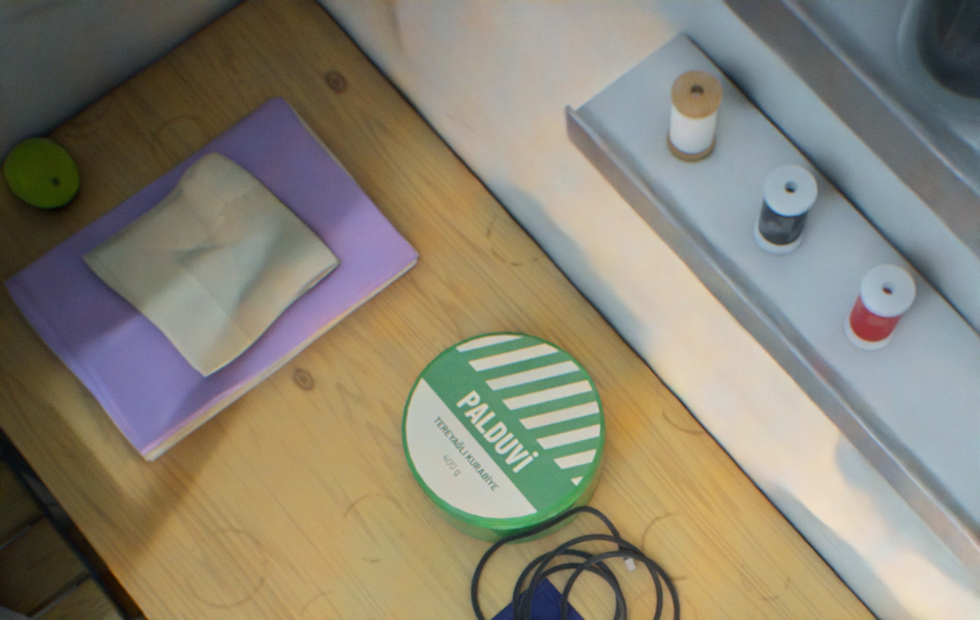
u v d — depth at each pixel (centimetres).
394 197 112.4
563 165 92.7
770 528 105.2
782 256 60.6
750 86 62.3
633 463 106.5
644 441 107.0
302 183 109.6
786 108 60.9
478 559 104.4
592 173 88.8
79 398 107.5
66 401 107.5
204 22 116.6
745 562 104.5
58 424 107.0
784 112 61.3
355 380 108.1
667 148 62.0
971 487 57.8
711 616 103.3
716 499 105.8
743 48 60.4
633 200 62.3
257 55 115.8
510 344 100.9
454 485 98.0
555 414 99.5
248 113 114.4
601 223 94.4
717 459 106.6
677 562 104.4
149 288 105.9
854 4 40.7
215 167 107.0
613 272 100.0
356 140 113.8
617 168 61.1
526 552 104.5
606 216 92.5
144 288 105.9
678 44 63.4
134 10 109.8
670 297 92.9
